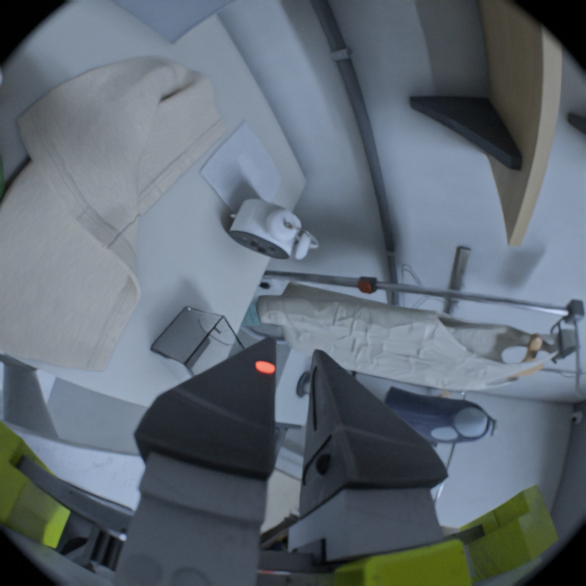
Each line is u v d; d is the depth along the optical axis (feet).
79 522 0.442
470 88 0.829
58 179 0.499
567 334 1.327
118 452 0.758
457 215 1.651
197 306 1.154
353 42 0.871
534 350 1.021
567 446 3.594
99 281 0.724
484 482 4.513
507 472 4.314
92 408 2.830
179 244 1.020
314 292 1.854
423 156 1.365
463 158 1.233
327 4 0.661
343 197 1.989
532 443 4.325
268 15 0.817
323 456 0.177
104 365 0.759
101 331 0.746
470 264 2.036
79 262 0.643
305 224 2.491
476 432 2.692
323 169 1.796
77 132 0.499
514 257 1.684
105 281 0.745
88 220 0.631
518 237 0.784
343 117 1.341
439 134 1.176
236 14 0.826
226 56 0.964
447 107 0.877
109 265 0.750
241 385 0.198
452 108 0.860
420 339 1.274
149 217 0.873
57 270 0.578
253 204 1.110
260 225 1.085
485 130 0.711
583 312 1.118
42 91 0.366
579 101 0.451
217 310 1.270
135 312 0.877
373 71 0.994
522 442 4.513
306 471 0.214
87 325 0.697
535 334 0.937
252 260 1.461
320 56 1.005
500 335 1.377
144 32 0.562
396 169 1.549
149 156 0.797
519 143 0.579
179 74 0.779
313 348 1.980
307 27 0.853
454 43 0.653
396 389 3.666
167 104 0.717
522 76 0.376
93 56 0.453
